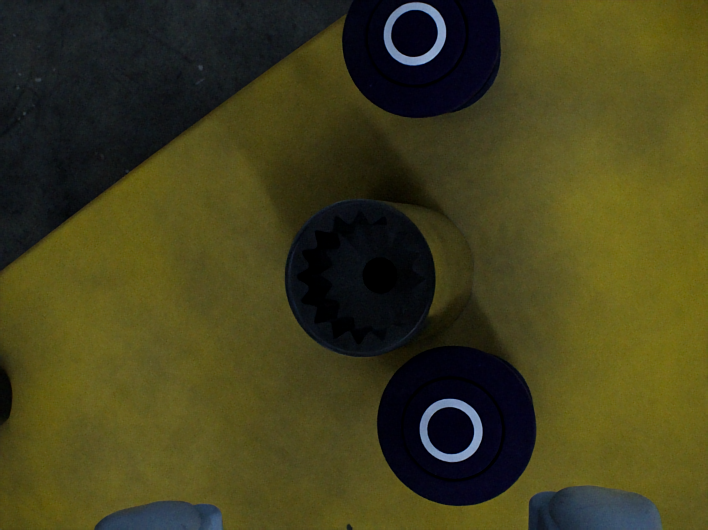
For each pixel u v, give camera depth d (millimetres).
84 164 1377
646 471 257
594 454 261
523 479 267
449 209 270
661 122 252
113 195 301
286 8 1277
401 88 230
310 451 285
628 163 255
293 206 284
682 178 251
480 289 269
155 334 299
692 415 253
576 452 263
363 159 277
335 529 284
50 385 311
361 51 233
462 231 269
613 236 257
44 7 1388
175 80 1329
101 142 1367
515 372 252
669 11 250
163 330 298
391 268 276
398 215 229
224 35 1305
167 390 298
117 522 104
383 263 276
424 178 272
